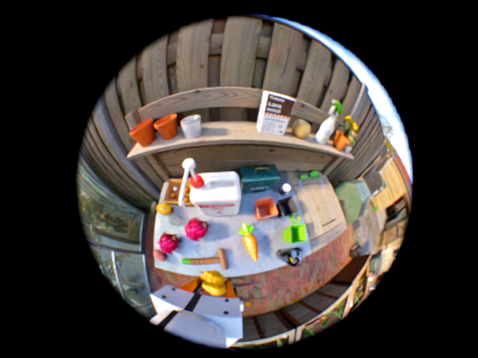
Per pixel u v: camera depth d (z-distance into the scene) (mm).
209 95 250
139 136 196
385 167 1045
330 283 628
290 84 266
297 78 248
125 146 312
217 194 328
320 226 498
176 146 269
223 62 177
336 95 246
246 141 306
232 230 461
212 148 464
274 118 286
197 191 325
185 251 362
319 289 650
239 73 230
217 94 253
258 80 279
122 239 444
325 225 501
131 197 859
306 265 982
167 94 225
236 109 375
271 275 925
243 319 419
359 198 563
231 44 104
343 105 282
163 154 417
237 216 505
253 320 385
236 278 882
